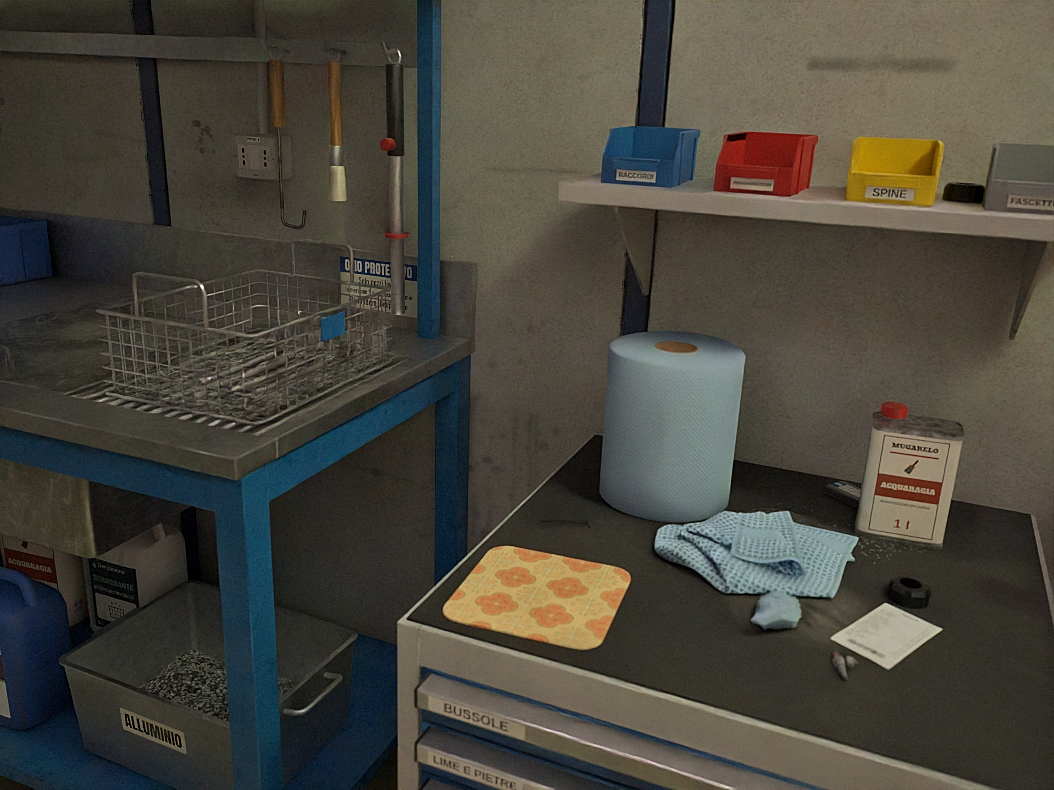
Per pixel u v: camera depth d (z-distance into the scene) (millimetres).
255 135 1766
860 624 1121
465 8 1585
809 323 1503
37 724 1724
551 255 1647
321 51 1655
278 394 1412
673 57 1472
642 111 1513
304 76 1745
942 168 1367
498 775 1057
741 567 1198
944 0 1309
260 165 1776
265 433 1242
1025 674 1042
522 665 1044
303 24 1715
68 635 1749
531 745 1070
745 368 1565
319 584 2091
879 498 1321
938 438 1271
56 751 1668
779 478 1537
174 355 1548
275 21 1737
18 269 2020
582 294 1645
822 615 1140
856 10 1355
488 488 1839
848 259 1453
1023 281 1326
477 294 1728
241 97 1813
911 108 1361
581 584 1185
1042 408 1404
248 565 1216
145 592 1905
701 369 1291
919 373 1458
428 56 1565
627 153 1462
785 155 1399
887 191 1212
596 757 995
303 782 1611
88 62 1936
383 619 2044
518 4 1547
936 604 1176
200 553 2215
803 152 1279
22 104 2040
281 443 1239
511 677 1054
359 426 1434
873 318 1462
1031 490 1442
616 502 1395
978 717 967
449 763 1082
